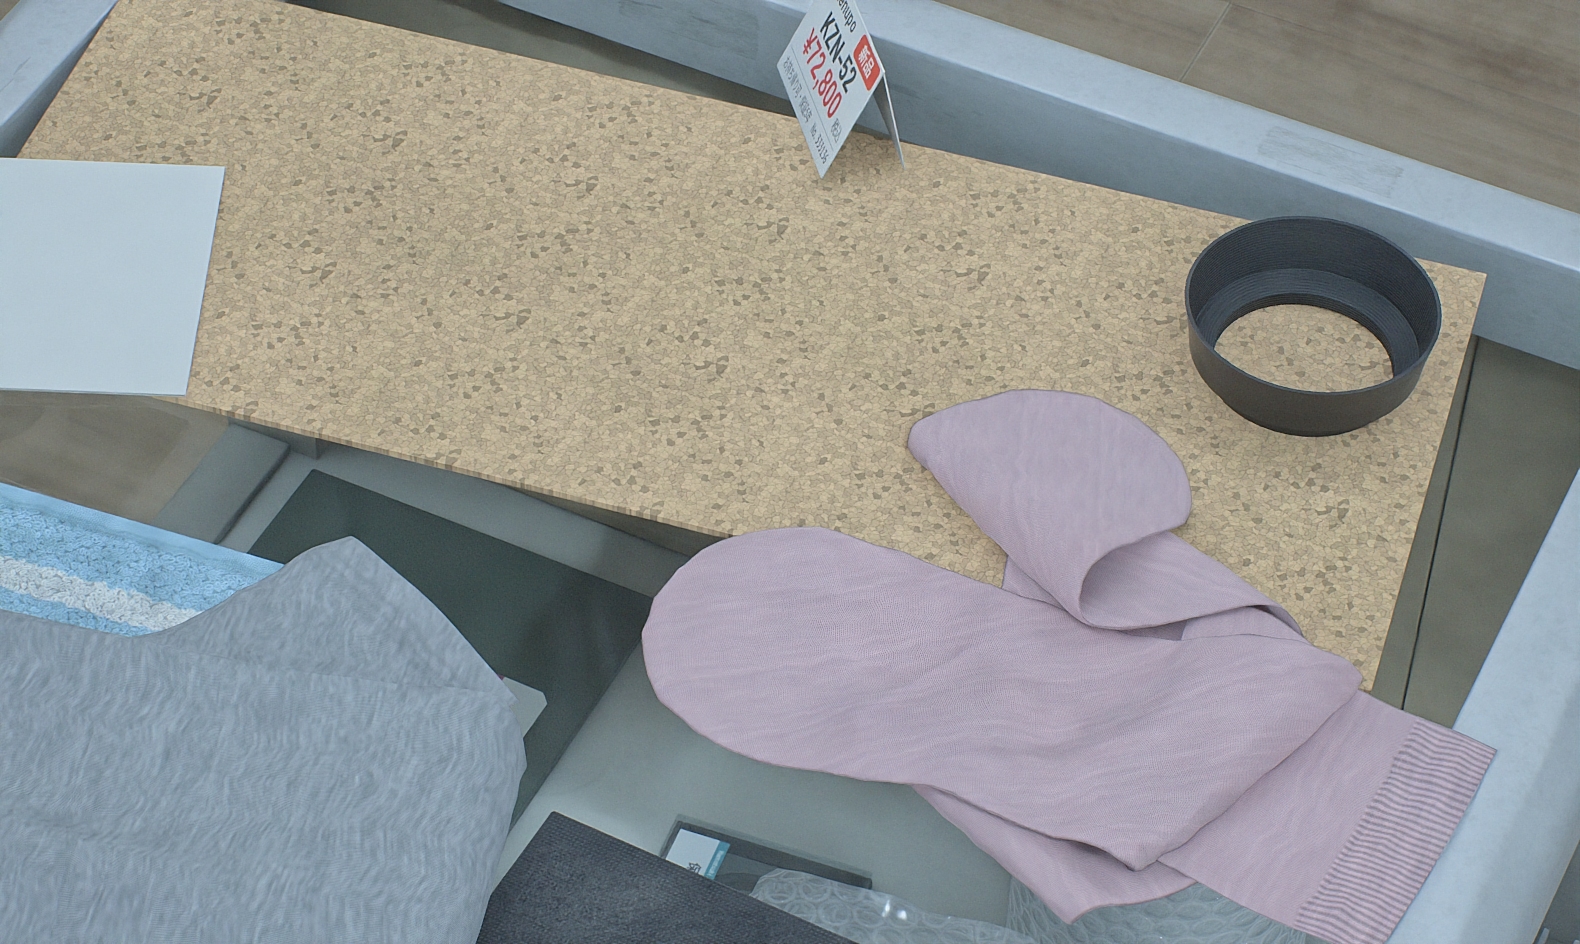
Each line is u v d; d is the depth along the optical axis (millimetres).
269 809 1190
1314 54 2870
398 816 1181
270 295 1355
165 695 1219
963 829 1208
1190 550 1272
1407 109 2834
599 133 1413
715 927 1184
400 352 1339
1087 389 1336
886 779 1212
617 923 1184
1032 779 1213
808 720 1238
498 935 1180
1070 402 1328
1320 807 1221
